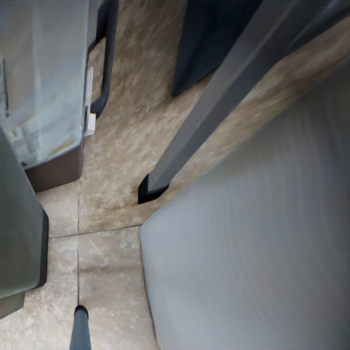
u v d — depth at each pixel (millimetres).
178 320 116
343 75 71
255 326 80
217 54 175
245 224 81
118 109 222
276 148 78
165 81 203
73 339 93
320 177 69
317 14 100
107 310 172
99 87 240
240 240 81
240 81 109
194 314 103
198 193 101
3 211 100
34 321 212
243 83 110
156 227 136
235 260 82
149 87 210
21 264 126
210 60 177
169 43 210
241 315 83
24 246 133
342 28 164
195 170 170
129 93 219
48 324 201
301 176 72
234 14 163
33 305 219
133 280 167
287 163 75
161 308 132
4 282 98
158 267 132
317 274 67
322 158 70
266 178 79
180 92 189
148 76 213
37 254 174
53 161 199
